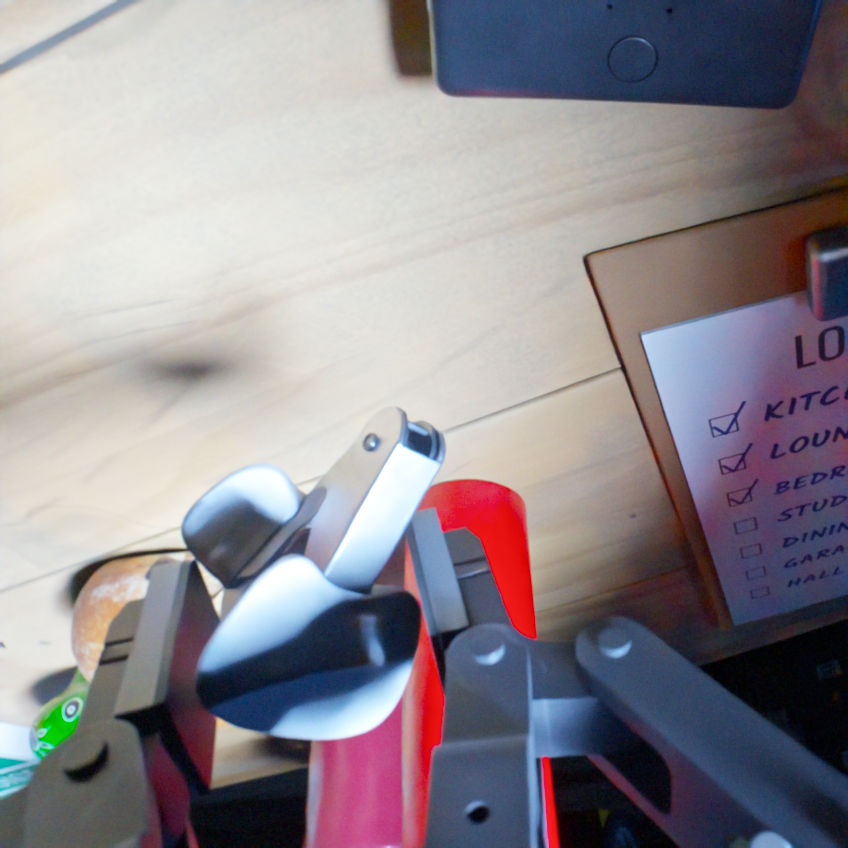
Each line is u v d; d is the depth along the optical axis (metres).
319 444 0.247
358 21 0.150
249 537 0.131
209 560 0.131
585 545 0.336
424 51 0.158
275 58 0.151
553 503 0.304
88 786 0.077
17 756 0.372
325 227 0.185
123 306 0.187
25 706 0.360
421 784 0.202
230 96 0.154
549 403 0.256
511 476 0.284
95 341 0.194
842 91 0.189
